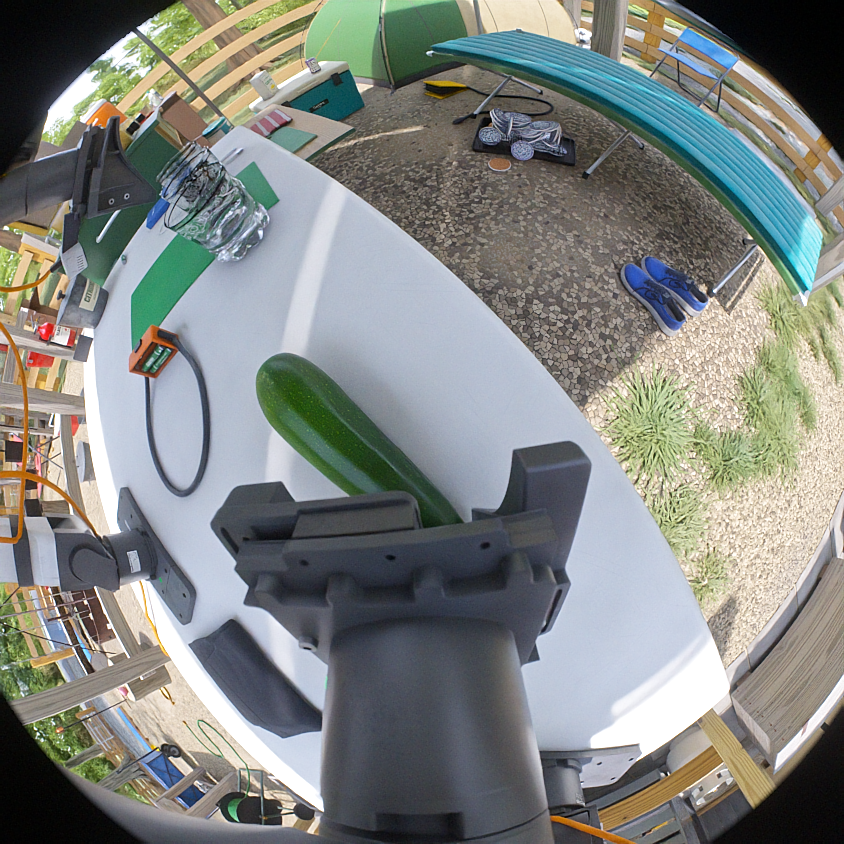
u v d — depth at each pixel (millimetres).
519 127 850
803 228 273
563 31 742
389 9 517
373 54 894
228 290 260
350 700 50
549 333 916
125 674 525
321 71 804
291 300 240
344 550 60
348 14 590
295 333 236
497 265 958
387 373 217
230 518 71
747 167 331
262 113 724
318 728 198
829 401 564
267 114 710
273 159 277
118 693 1591
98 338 353
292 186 259
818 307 565
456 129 1039
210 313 263
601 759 143
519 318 938
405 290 219
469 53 585
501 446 199
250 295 252
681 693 145
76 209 85
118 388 307
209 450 249
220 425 247
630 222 863
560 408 193
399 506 71
